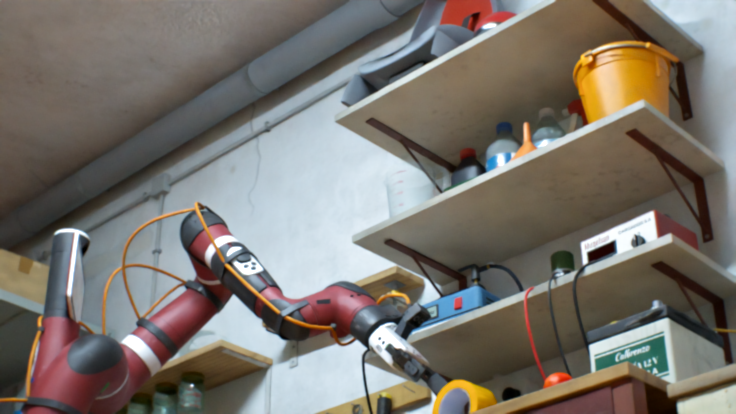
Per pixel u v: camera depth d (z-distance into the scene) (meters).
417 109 2.926
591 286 2.403
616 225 2.731
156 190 4.129
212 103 3.897
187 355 3.365
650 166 2.567
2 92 4.068
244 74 3.802
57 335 2.549
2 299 3.724
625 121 2.422
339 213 3.441
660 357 2.131
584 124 2.775
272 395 3.347
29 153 4.393
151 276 4.007
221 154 3.967
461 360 2.715
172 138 4.039
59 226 4.598
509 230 2.801
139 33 3.808
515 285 2.877
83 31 3.795
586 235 2.782
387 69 2.949
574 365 2.666
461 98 2.888
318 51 3.637
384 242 2.844
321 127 3.655
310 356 3.297
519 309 2.491
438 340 2.620
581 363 2.655
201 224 2.763
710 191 2.584
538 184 2.628
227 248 2.684
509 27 2.658
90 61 3.928
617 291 2.424
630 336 2.195
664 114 2.521
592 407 1.985
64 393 2.449
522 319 2.532
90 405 2.506
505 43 2.707
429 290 3.073
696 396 1.939
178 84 4.041
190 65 3.952
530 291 2.447
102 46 3.862
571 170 2.579
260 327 3.498
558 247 2.828
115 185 4.408
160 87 4.055
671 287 2.411
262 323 3.316
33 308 3.798
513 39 2.695
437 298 3.043
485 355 2.692
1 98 4.098
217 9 3.712
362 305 2.531
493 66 2.780
